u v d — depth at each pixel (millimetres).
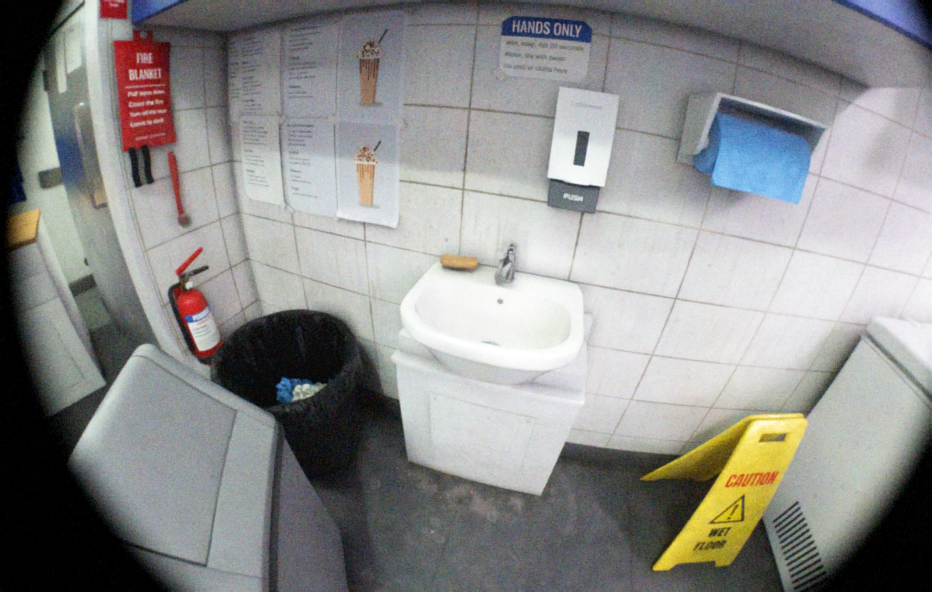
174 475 259
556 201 666
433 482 962
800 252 661
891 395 454
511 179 780
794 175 489
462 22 672
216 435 360
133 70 535
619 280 807
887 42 272
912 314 598
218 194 942
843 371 641
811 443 668
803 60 514
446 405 842
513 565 711
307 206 945
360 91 780
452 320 808
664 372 874
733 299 749
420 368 793
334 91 796
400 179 846
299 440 747
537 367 574
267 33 775
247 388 869
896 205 536
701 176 672
